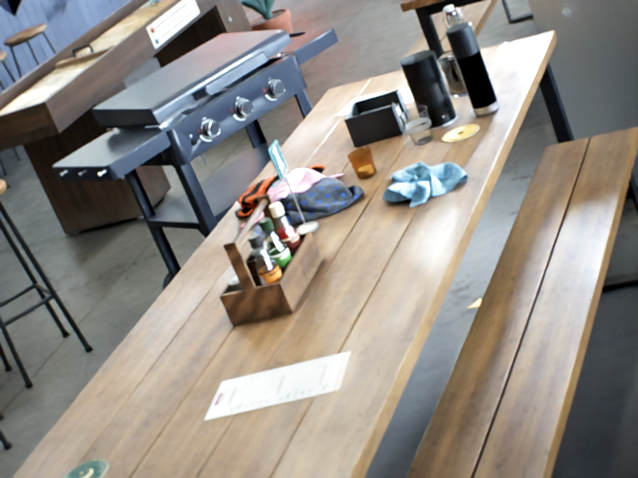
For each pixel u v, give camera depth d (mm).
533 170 4969
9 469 4275
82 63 6429
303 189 3221
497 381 2724
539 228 3354
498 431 2543
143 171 6329
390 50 7515
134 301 5303
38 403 4702
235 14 7554
